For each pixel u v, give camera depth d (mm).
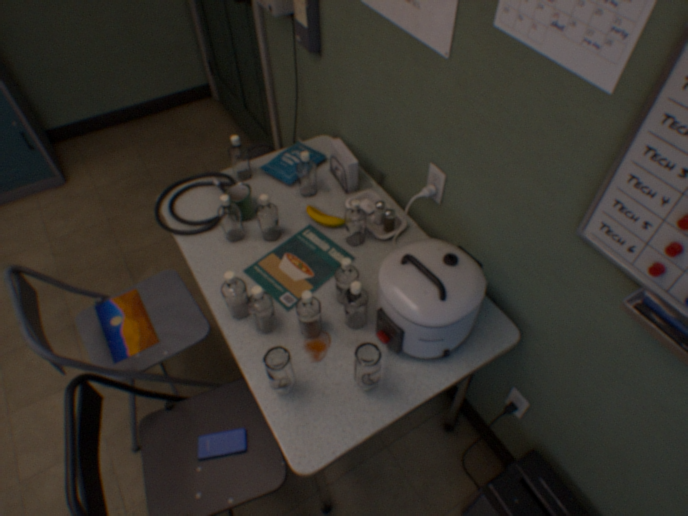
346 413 1144
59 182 2750
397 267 1160
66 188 2749
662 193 799
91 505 1037
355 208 1385
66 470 1011
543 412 1414
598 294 1032
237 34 2420
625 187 854
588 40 810
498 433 1729
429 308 1088
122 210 2636
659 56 725
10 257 2412
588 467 1332
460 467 1772
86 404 1183
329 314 1326
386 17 1269
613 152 859
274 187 1665
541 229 1101
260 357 1239
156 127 3139
